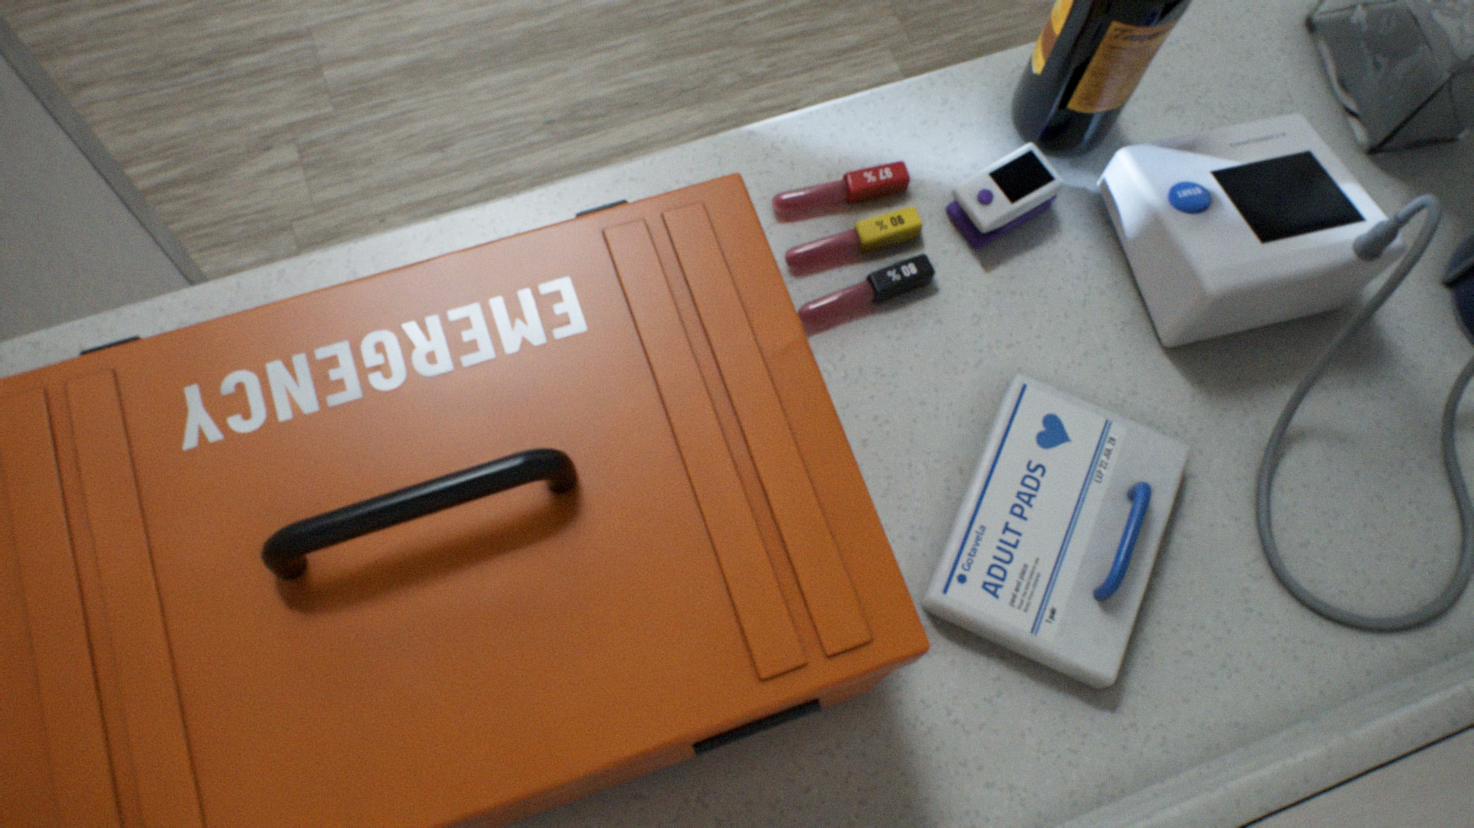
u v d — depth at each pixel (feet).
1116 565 2.038
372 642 1.675
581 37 5.970
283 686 1.647
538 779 1.627
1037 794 2.049
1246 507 2.255
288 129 5.682
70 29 5.795
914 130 2.497
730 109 5.881
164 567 1.692
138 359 1.796
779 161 2.450
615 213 1.934
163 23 5.840
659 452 1.799
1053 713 2.098
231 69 5.776
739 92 5.918
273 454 1.759
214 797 1.592
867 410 2.273
